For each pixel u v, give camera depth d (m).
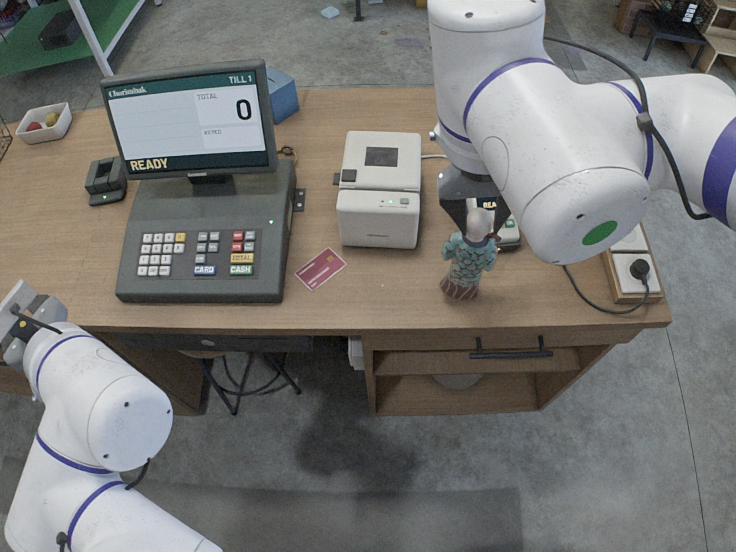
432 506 1.473
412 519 1.454
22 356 0.510
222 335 0.875
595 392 1.646
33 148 1.114
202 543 0.408
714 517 1.366
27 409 1.642
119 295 0.839
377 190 0.834
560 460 1.529
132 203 0.990
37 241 0.949
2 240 0.956
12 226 0.976
